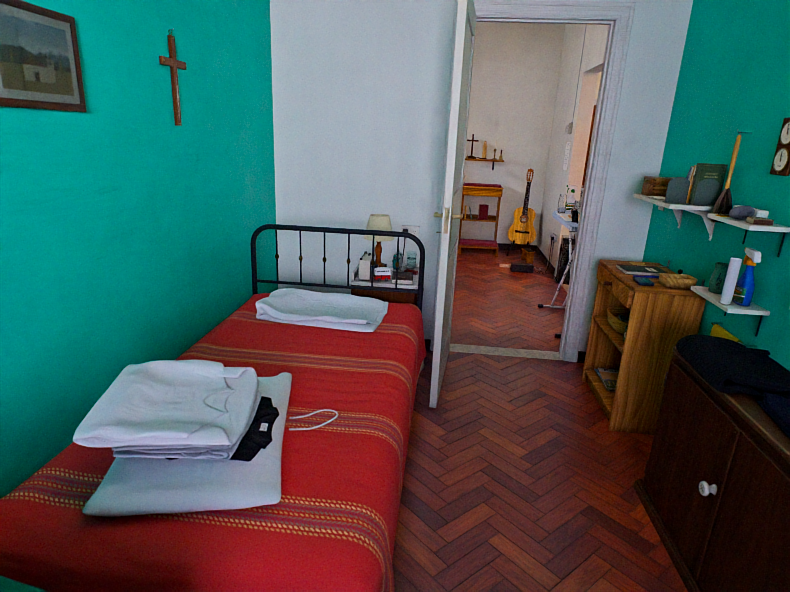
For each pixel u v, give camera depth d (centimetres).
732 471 157.7
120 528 121.9
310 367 208.2
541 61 639.9
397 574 178.8
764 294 205.8
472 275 571.3
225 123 261.7
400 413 183.7
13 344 139.9
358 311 271.5
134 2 181.4
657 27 293.1
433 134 323.6
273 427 151.9
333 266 357.0
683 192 245.6
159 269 210.0
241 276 297.3
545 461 245.4
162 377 148.2
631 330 256.0
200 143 236.9
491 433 266.8
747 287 203.7
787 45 202.6
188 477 130.0
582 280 340.0
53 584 119.0
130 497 122.9
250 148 297.0
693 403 184.1
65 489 133.2
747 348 193.8
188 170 227.7
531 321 434.2
